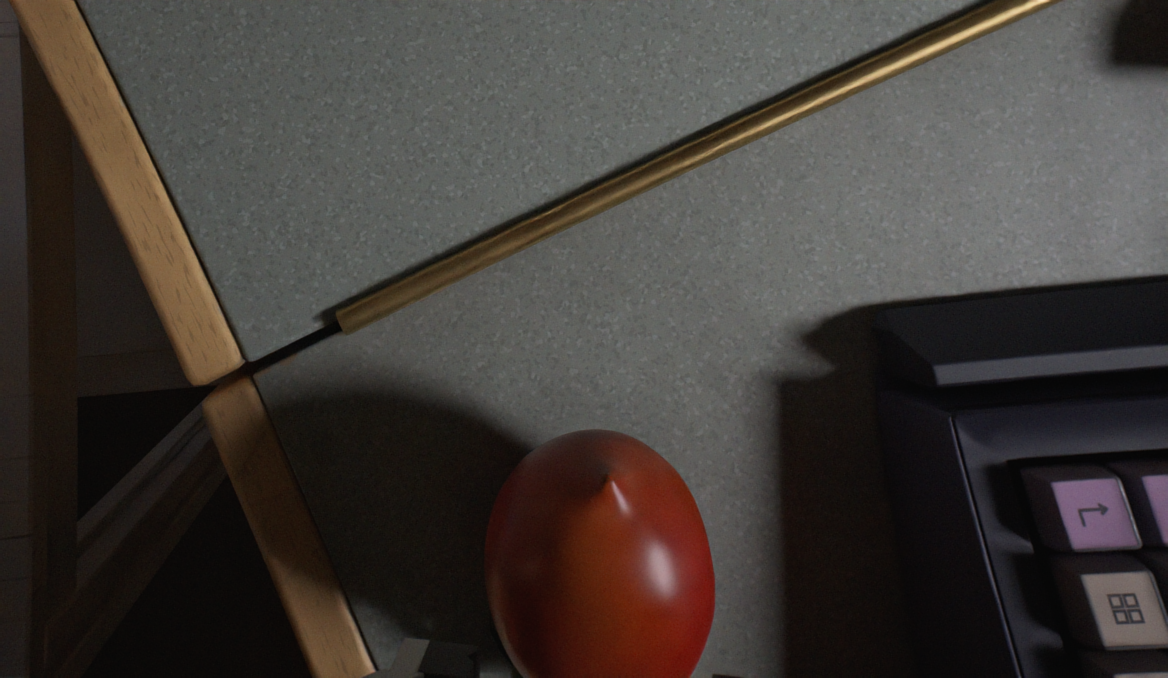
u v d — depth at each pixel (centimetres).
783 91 28.3
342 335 28.0
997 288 28.0
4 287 44.0
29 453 43.7
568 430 27.9
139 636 117.7
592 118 28.3
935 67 28.3
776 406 27.9
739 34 28.4
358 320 27.6
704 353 28.0
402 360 28.0
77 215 95.0
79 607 48.4
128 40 28.5
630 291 28.1
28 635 43.5
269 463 27.9
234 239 28.2
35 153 45.1
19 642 43.4
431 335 28.0
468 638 27.7
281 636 117.7
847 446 27.9
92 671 117.6
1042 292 28.0
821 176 28.2
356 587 27.7
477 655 18.8
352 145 28.3
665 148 28.3
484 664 27.6
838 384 27.9
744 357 28.0
